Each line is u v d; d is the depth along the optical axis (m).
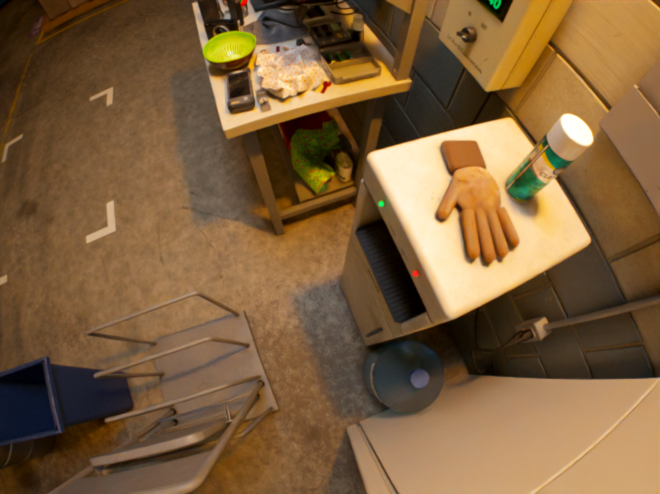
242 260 1.580
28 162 1.776
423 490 0.512
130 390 1.321
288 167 1.545
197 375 1.292
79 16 2.516
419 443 0.773
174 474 0.499
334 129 1.378
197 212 1.664
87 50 2.237
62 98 2.006
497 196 0.511
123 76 2.070
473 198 0.503
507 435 0.578
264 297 1.519
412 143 0.571
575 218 0.532
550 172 0.434
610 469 0.292
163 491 0.419
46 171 1.747
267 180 1.141
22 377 0.874
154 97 1.975
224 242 1.609
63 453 1.159
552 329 0.775
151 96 1.979
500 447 0.542
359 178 1.415
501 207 0.501
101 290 1.487
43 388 1.045
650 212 0.415
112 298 1.476
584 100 0.471
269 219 1.663
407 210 0.520
